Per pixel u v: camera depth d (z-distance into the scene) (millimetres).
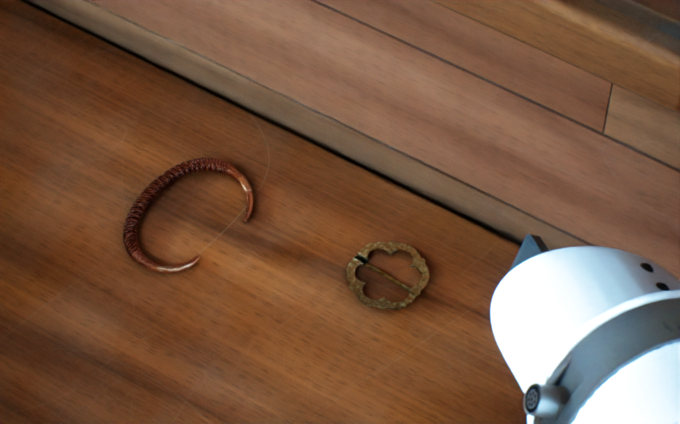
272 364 770
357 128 808
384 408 757
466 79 724
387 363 769
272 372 768
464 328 777
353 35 746
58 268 801
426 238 804
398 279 792
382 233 806
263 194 820
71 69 864
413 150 795
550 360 483
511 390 760
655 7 599
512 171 761
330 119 816
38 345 779
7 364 774
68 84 859
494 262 796
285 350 774
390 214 811
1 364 774
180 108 849
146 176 827
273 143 835
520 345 503
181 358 773
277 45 789
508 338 511
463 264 795
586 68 632
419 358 770
